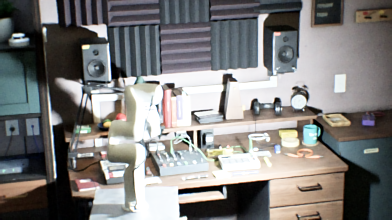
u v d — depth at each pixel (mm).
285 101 4612
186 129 4259
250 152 4097
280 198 4010
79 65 4266
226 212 4747
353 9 4532
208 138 4258
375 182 4414
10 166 4023
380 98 4749
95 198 3585
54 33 4183
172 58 4335
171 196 3583
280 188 3993
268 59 4347
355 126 4462
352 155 4328
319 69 4599
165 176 3931
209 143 4268
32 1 3687
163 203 3507
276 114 4414
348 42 4589
